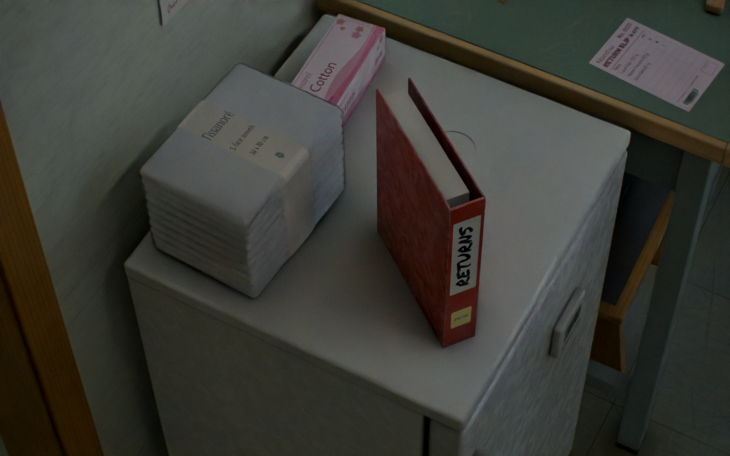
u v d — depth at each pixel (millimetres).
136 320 1889
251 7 1850
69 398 1772
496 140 1813
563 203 1750
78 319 1743
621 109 1848
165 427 1978
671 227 2003
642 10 1957
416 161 1491
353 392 1643
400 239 1643
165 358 1826
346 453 1758
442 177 1475
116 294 1810
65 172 1589
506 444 1839
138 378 1960
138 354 1932
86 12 1506
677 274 2066
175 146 1622
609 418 2494
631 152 1954
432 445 1638
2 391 1764
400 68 1892
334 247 1713
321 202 1718
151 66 1675
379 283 1680
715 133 1818
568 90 1873
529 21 1945
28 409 1761
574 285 1849
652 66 1891
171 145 1623
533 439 2014
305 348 1627
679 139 1832
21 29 1410
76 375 1767
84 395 1807
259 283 1652
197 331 1730
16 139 1476
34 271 1585
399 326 1643
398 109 1533
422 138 1508
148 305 1747
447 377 1600
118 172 1699
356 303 1663
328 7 1994
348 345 1627
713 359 2565
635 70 1886
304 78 1802
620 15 1951
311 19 2033
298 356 1645
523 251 1706
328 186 1716
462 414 1571
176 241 1668
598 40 1922
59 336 1692
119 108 1645
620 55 1903
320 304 1662
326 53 1828
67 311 1711
